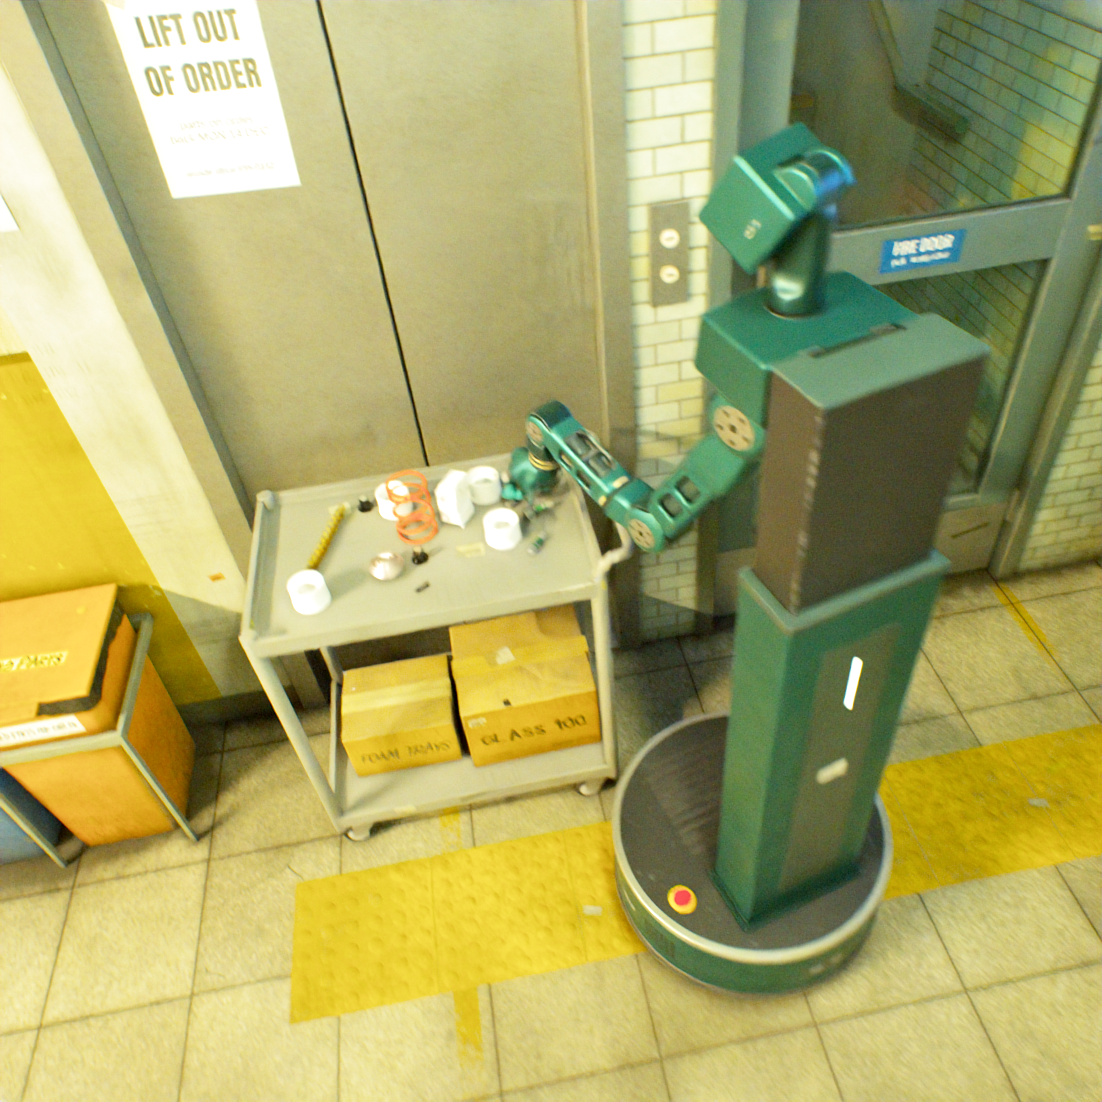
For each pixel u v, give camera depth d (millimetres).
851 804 1440
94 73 1355
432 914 1901
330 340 1717
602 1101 1624
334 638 1544
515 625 2050
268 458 1872
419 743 1958
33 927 1948
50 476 1748
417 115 1474
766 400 947
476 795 1950
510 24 1408
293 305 1657
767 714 1177
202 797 2157
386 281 1689
